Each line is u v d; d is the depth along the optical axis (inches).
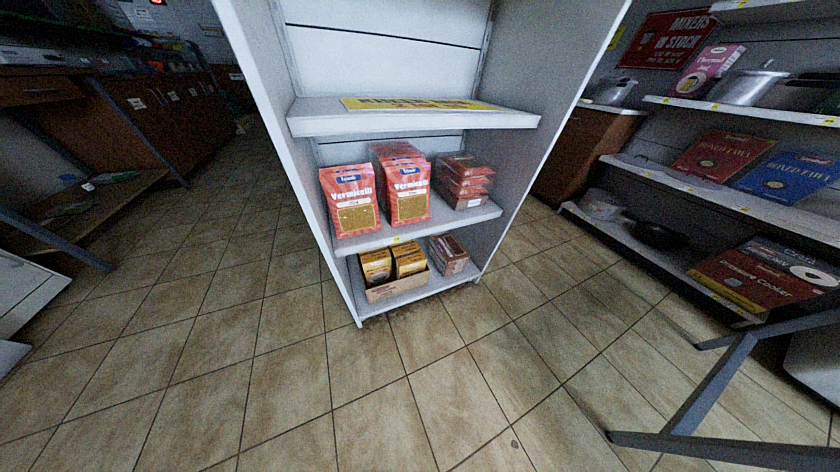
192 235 47.99
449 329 34.50
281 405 24.86
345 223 20.81
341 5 17.08
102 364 26.21
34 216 37.83
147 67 68.33
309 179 16.55
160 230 48.60
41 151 44.16
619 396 27.58
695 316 38.57
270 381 26.75
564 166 60.31
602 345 33.33
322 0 16.42
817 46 30.01
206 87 88.26
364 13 18.04
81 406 22.68
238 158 88.44
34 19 38.83
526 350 32.27
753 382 29.43
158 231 48.27
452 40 22.44
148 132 55.14
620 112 44.53
